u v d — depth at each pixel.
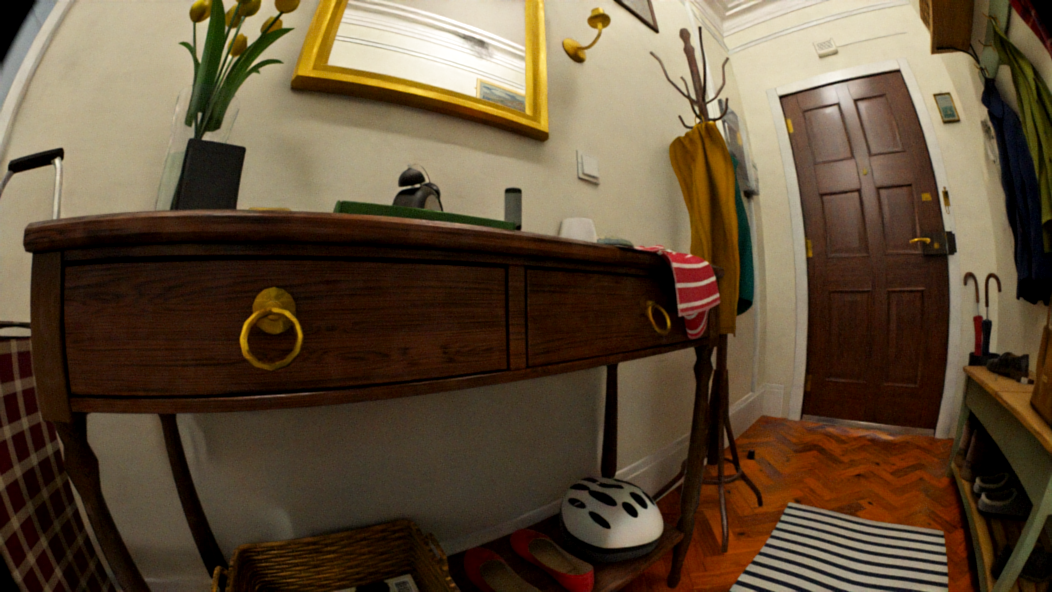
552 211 0.786
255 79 0.388
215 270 0.182
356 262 0.250
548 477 0.784
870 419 1.235
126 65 0.199
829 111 1.322
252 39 0.364
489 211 0.687
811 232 1.550
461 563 0.556
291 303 0.218
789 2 1.259
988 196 0.574
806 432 1.416
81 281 0.101
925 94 0.764
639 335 0.464
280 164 0.442
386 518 0.548
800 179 1.566
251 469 0.409
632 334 0.454
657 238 1.048
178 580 0.262
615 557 0.545
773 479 1.054
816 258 1.537
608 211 0.905
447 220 0.330
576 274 0.391
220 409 0.182
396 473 0.567
